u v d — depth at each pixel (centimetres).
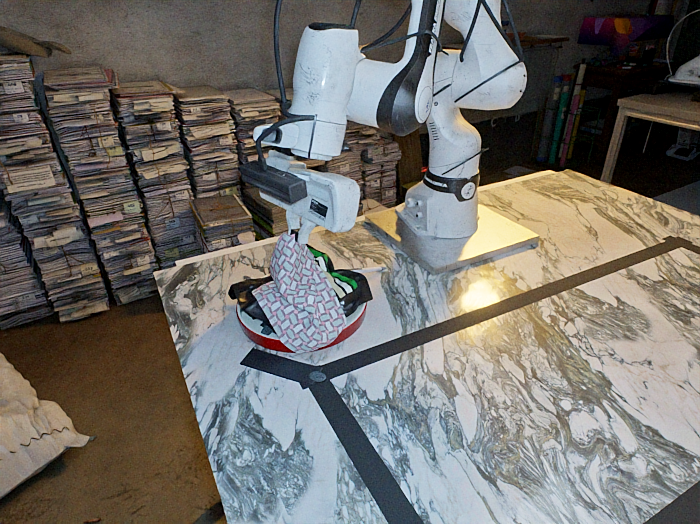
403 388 70.6
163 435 162.7
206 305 90.1
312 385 71.5
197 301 91.3
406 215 116.6
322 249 108.2
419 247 104.3
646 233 111.7
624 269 98.1
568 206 125.9
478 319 84.6
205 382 72.5
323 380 72.0
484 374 72.8
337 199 65.5
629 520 52.7
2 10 190.2
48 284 208.8
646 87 424.1
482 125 355.4
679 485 56.2
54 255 210.5
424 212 109.2
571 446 61.2
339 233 115.0
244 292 81.6
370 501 55.3
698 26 400.2
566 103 361.0
